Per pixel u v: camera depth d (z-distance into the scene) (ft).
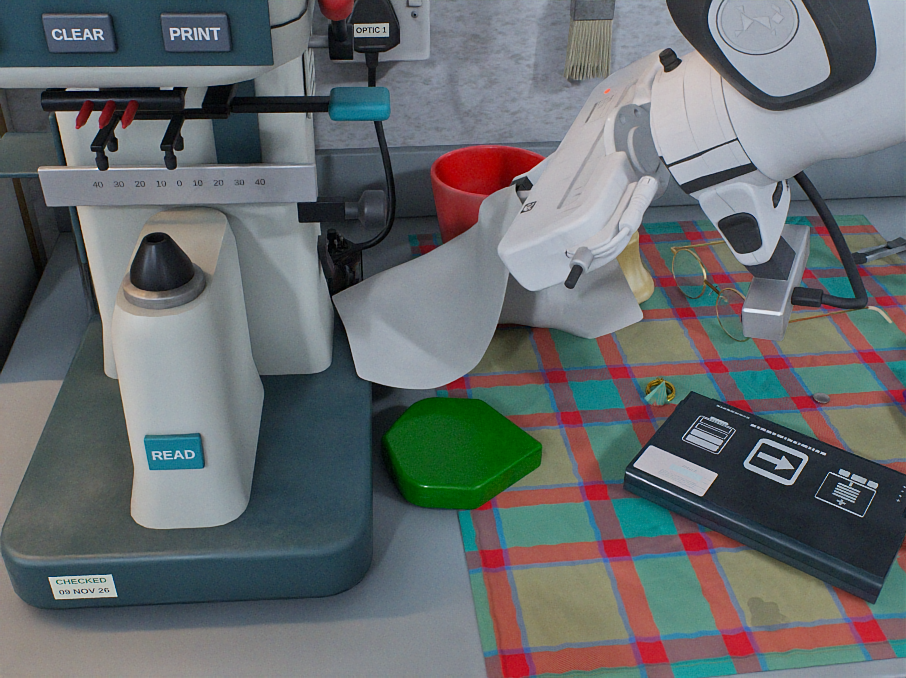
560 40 2.994
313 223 2.076
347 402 2.151
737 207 1.897
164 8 1.264
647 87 2.057
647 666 1.794
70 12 1.258
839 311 2.632
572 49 2.915
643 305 2.796
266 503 1.892
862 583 1.895
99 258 2.030
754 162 1.782
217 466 1.810
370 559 1.916
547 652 1.815
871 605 1.920
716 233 3.158
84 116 1.368
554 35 2.982
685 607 1.907
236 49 1.301
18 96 2.882
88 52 1.288
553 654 1.811
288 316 2.143
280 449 2.020
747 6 1.488
